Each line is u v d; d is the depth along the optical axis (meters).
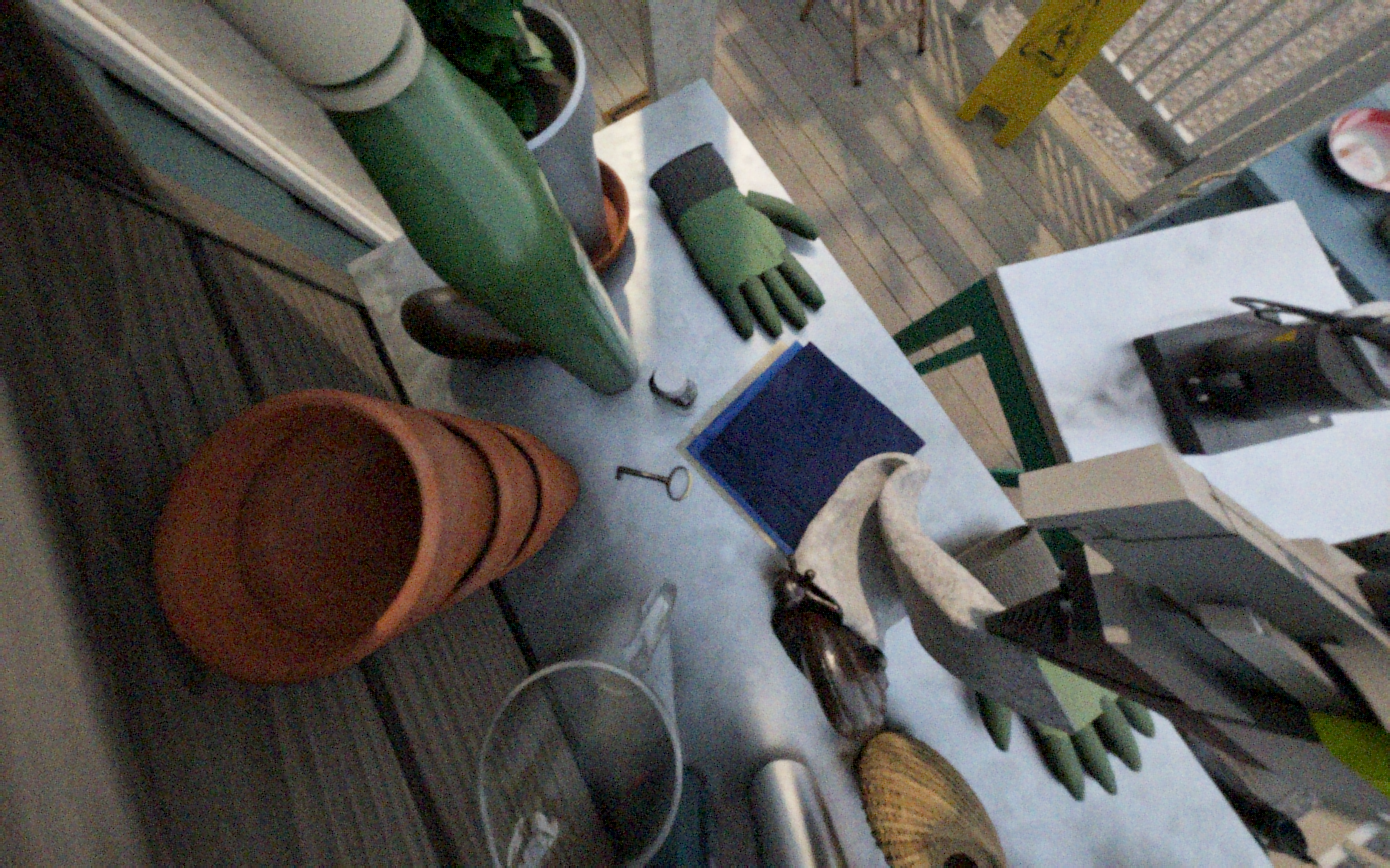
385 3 0.071
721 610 0.272
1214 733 0.105
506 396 0.300
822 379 0.282
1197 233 0.342
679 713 0.262
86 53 0.249
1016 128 1.221
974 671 0.178
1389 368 0.232
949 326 0.414
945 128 1.300
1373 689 0.070
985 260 1.223
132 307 0.163
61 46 0.240
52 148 0.164
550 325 0.152
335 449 0.140
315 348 0.246
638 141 0.333
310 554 0.137
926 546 0.199
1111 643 0.100
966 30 1.360
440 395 0.302
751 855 0.248
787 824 0.207
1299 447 0.311
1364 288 0.646
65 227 0.157
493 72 0.168
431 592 0.110
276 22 0.063
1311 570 0.075
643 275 0.314
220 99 0.330
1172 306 0.332
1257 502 0.305
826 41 1.366
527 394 0.300
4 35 0.136
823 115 1.324
